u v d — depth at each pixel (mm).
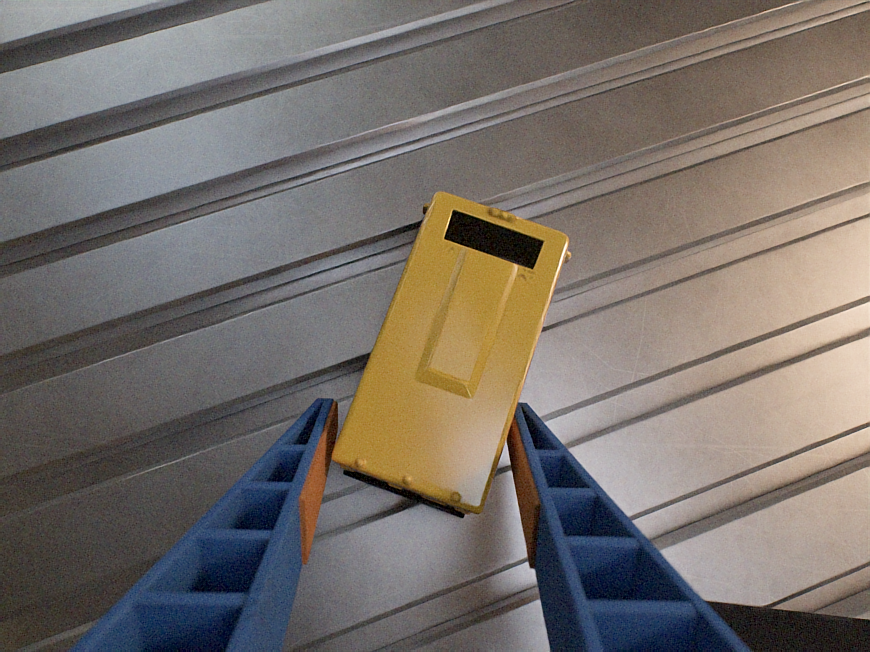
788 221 221
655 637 97
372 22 221
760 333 198
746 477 199
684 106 217
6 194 201
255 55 216
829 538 184
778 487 199
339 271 211
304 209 203
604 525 124
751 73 221
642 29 224
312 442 145
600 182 222
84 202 201
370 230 202
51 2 218
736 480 199
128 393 187
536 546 127
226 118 210
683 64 235
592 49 221
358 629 185
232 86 217
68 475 192
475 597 188
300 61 218
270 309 195
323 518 192
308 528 129
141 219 209
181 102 216
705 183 210
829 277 204
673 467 187
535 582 190
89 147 205
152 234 199
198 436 197
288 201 203
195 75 213
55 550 176
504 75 217
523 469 139
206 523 114
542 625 176
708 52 237
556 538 112
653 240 205
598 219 206
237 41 217
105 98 210
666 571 104
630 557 112
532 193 211
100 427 184
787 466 201
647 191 209
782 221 217
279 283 207
